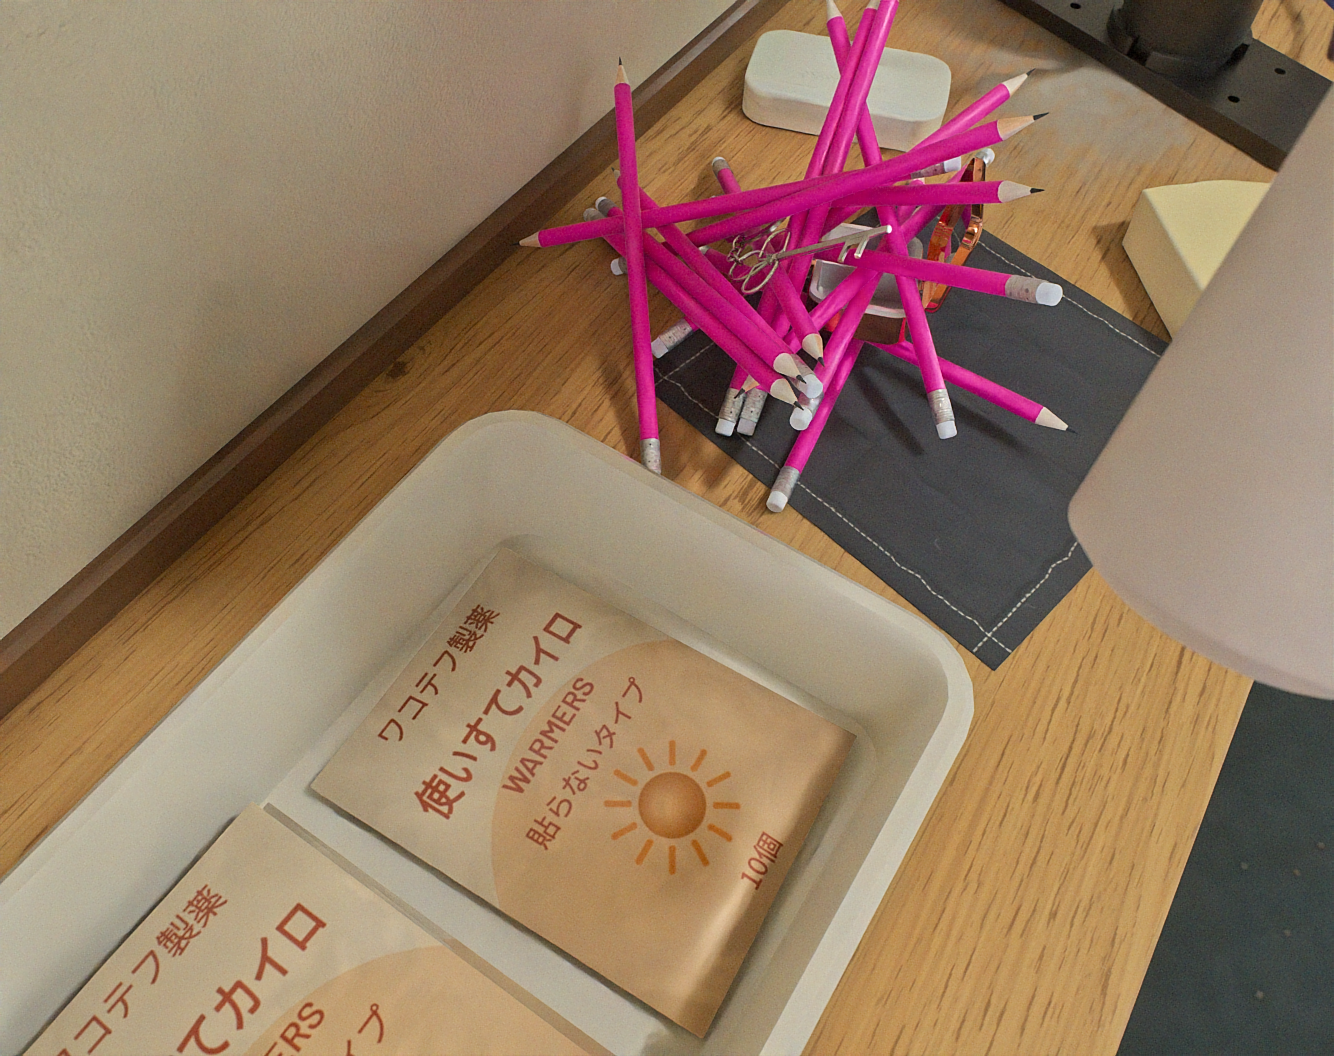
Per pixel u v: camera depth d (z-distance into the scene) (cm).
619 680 34.3
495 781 32.3
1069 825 33.2
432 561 35.2
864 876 27.0
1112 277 47.3
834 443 41.3
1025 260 47.6
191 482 37.0
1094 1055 29.6
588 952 29.9
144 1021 26.8
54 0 25.5
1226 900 120.9
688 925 30.2
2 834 32.0
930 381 39.8
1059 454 41.4
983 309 45.7
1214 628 14.9
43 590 33.9
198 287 33.5
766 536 32.7
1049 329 45.2
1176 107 54.3
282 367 38.6
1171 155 52.4
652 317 45.0
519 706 33.7
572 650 34.9
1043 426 42.2
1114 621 37.4
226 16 29.7
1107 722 35.2
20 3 24.8
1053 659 36.5
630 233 42.3
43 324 29.4
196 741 29.0
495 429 34.9
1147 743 34.9
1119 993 30.5
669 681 34.4
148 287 31.8
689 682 34.4
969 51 56.8
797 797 32.7
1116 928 31.5
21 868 26.4
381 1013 27.1
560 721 33.5
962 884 32.1
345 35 33.7
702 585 34.8
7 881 26.2
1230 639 14.8
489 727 33.3
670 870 31.0
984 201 35.0
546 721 33.4
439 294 43.5
